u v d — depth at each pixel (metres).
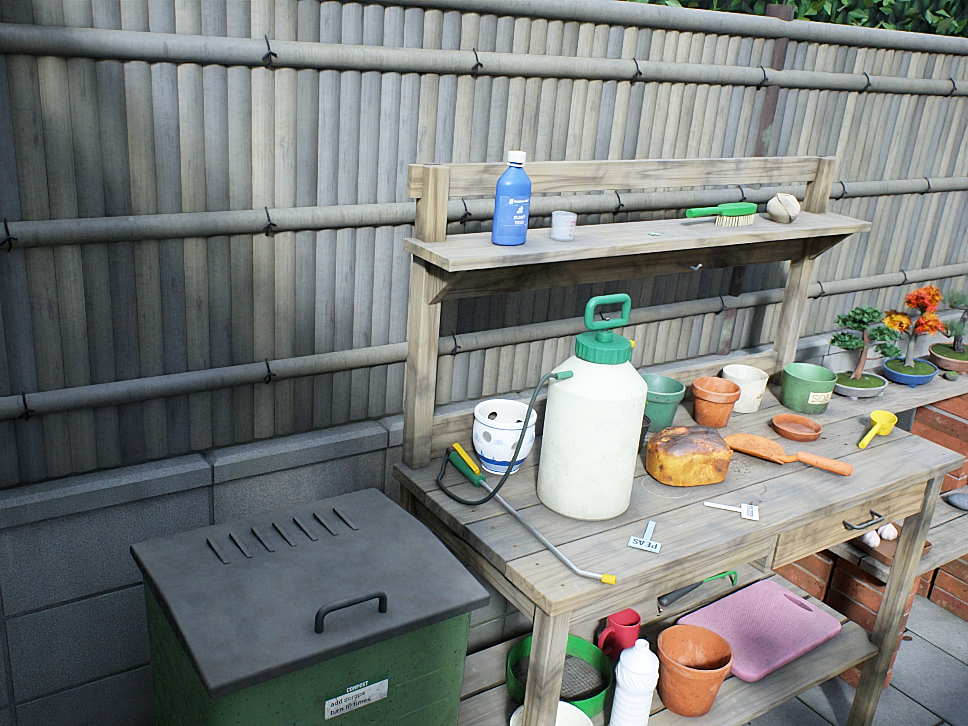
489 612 2.473
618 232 1.923
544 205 2.118
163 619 1.496
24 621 1.741
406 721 1.548
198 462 1.827
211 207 1.702
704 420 2.187
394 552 1.605
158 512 1.820
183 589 1.452
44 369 1.631
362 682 1.455
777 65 2.407
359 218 1.861
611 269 2.012
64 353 1.644
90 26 1.491
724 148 2.419
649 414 2.120
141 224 1.624
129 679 1.913
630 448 1.706
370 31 1.757
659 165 1.997
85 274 1.619
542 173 1.826
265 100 1.687
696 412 2.201
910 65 2.748
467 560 1.754
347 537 1.636
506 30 1.922
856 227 2.240
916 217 3.038
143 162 1.604
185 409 1.809
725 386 2.231
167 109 1.596
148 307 1.697
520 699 2.035
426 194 1.674
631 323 2.422
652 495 1.850
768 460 2.048
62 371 1.655
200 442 1.850
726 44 2.290
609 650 2.214
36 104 1.484
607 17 2.040
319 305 1.899
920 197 3.014
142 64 1.549
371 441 2.037
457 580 1.557
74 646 1.817
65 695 1.842
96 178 1.571
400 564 1.577
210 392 1.832
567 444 1.692
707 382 2.240
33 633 1.759
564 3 1.962
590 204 2.196
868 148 2.762
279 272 1.823
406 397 1.844
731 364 2.382
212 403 1.842
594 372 1.663
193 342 1.771
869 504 2.030
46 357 1.625
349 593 1.492
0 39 1.410
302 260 1.841
